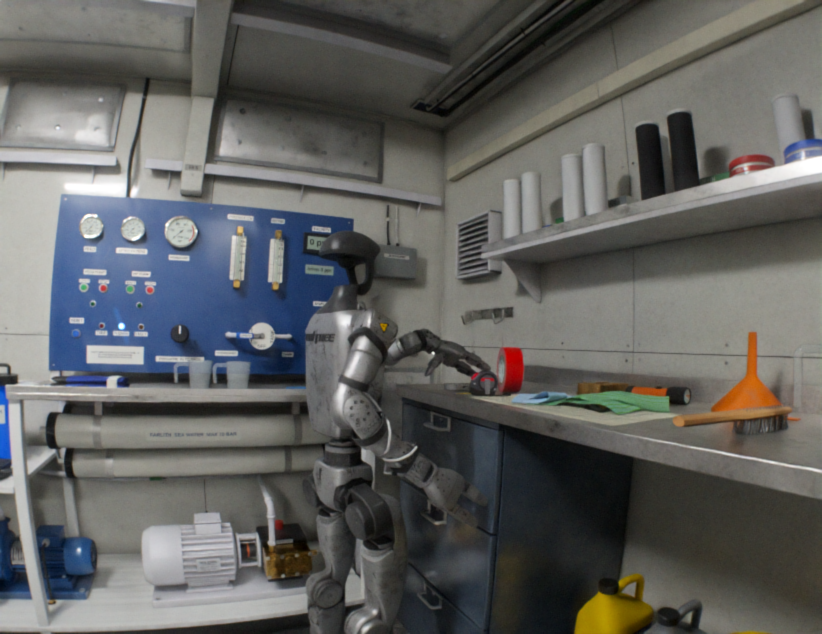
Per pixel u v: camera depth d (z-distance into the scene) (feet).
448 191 7.371
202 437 4.509
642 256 3.992
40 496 4.884
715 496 3.182
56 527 4.207
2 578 3.649
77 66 4.814
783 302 2.760
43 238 4.934
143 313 4.810
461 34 4.711
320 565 5.706
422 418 4.355
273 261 5.352
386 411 6.977
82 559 4.104
